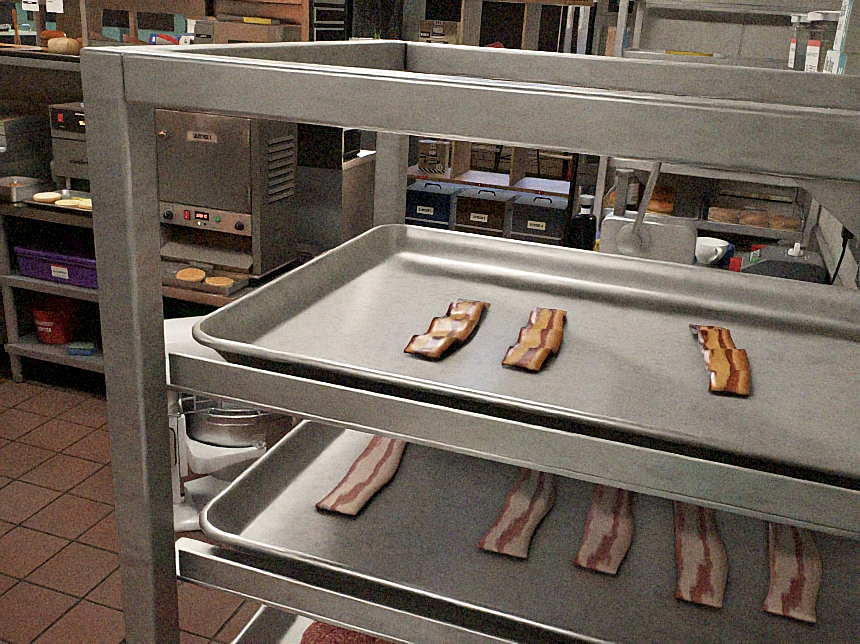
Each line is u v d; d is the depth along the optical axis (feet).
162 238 10.576
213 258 10.349
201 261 10.320
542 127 1.151
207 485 9.081
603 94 1.116
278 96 1.262
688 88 2.250
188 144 10.006
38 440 9.994
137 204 1.429
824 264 6.973
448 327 1.922
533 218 18.750
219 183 10.033
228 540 1.754
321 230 12.105
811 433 1.567
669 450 1.422
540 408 1.429
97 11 22.045
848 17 2.854
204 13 10.854
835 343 2.037
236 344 1.600
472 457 2.290
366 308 2.068
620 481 1.368
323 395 1.500
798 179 2.634
